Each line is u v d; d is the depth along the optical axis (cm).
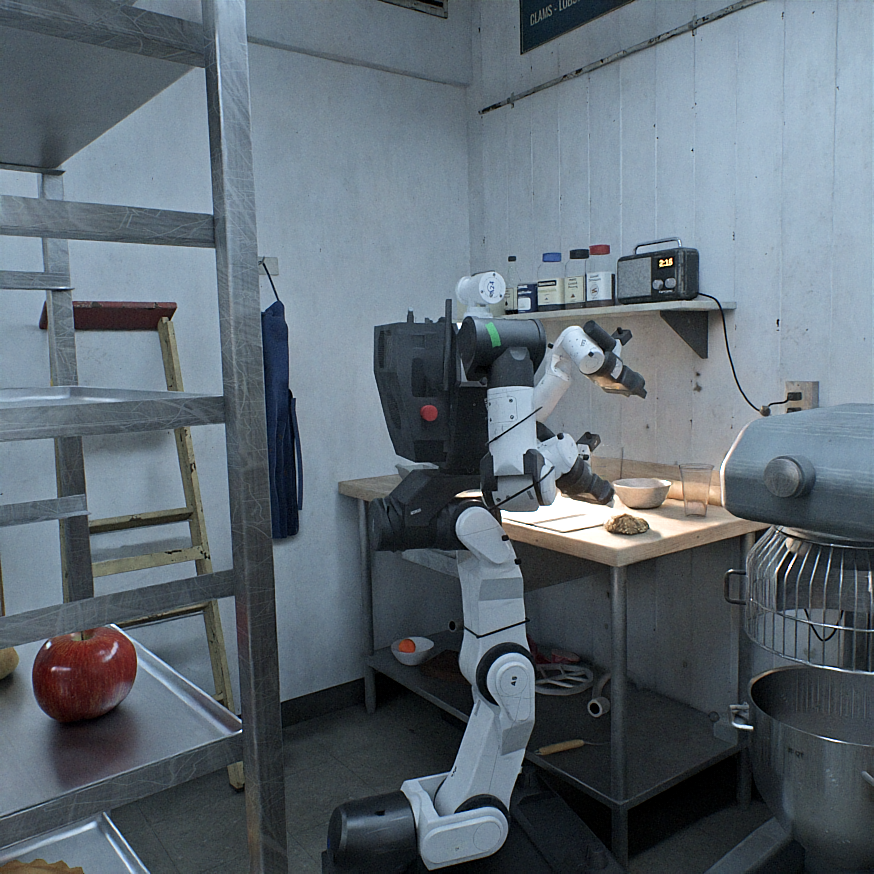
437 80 306.5
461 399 161.3
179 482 260.7
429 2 297.7
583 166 269.6
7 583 233.3
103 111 72.7
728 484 157.0
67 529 100.2
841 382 204.4
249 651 62.1
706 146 230.6
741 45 219.1
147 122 247.2
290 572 286.3
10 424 52.5
